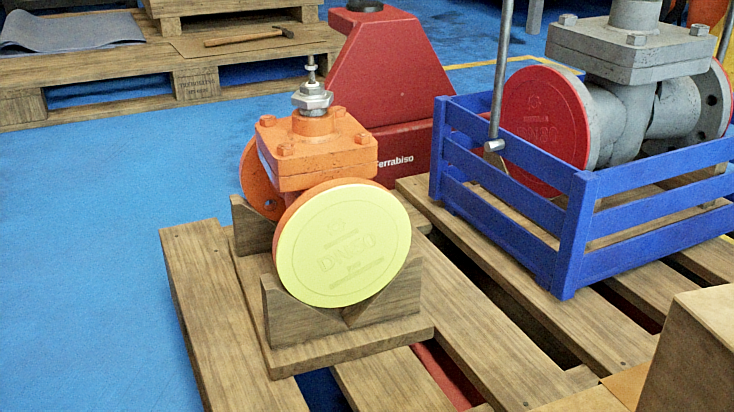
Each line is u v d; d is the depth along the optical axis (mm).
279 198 863
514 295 862
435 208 1056
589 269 818
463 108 930
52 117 1776
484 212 938
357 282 711
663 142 1023
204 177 1477
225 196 1391
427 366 797
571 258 770
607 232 798
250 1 2219
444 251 1100
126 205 1351
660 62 804
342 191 642
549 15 3226
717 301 210
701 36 842
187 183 1448
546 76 838
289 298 681
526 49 2585
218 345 746
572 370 741
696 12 2551
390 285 729
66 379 884
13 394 856
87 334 971
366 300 741
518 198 854
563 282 792
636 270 893
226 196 1391
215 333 765
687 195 851
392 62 1186
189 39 2123
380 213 675
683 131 969
